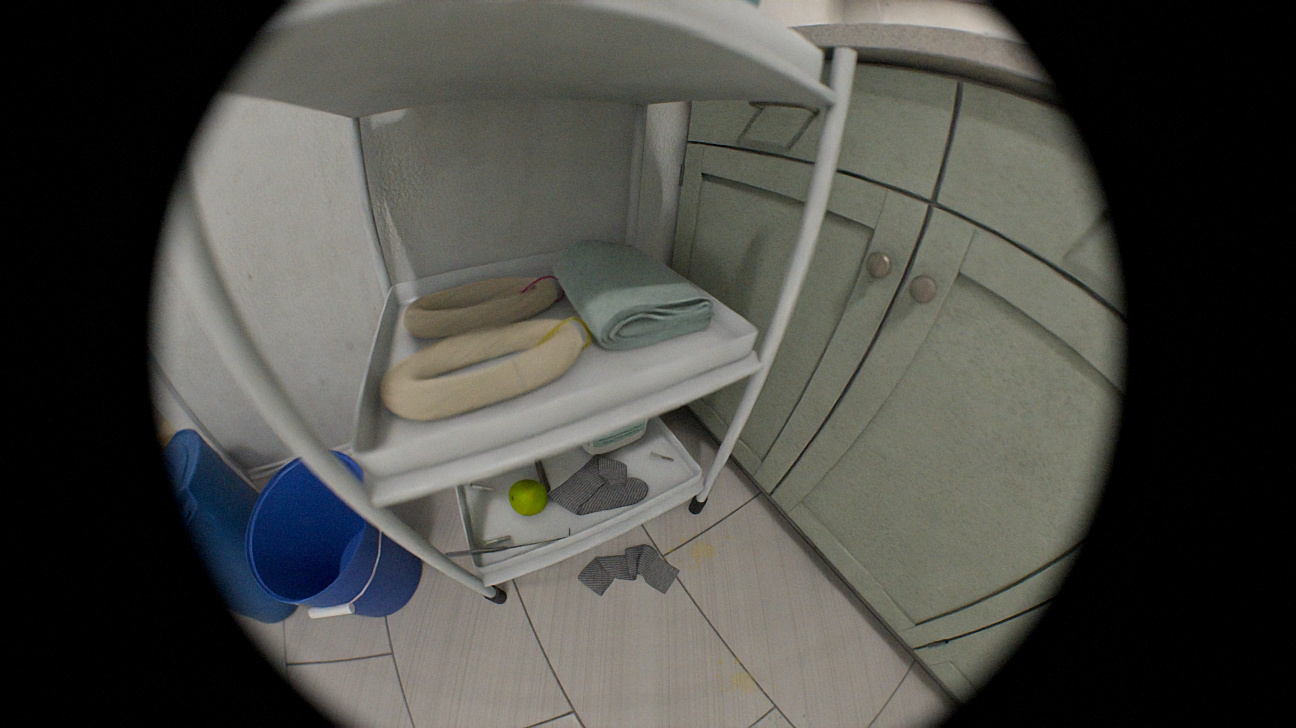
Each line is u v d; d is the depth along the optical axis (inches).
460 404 10.14
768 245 18.46
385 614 13.37
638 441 25.84
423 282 17.04
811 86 7.03
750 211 18.88
